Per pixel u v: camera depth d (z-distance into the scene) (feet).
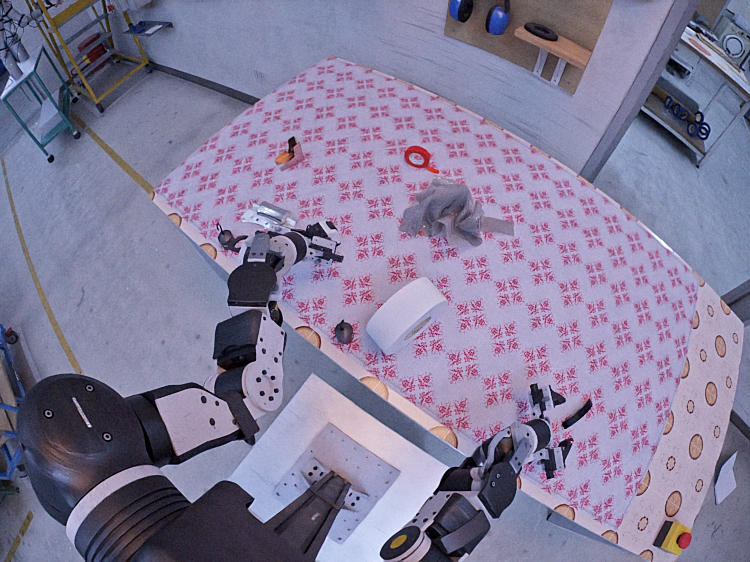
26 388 4.124
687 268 2.419
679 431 1.845
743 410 3.389
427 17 3.012
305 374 4.458
